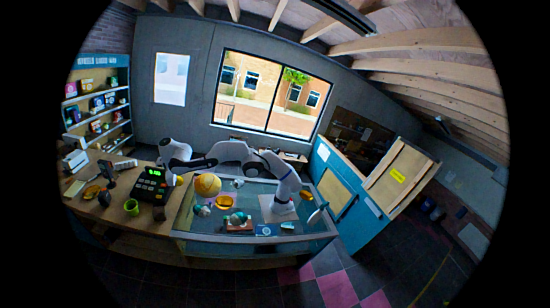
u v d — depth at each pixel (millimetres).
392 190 1458
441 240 2303
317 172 3136
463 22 361
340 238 2043
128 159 934
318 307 1054
